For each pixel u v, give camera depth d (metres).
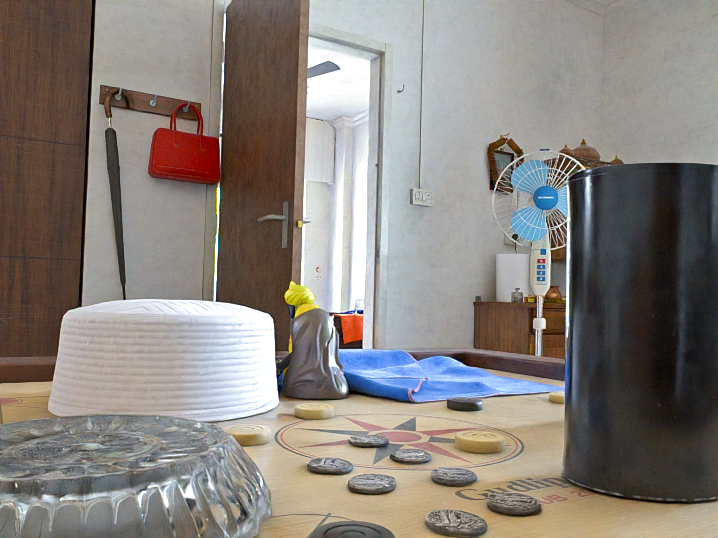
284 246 2.070
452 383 0.650
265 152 2.285
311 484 0.315
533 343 3.199
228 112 2.724
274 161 2.199
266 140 2.281
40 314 2.416
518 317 3.266
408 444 0.409
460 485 0.318
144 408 0.446
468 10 3.612
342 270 7.027
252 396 0.492
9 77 2.378
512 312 3.305
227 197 2.681
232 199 2.617
